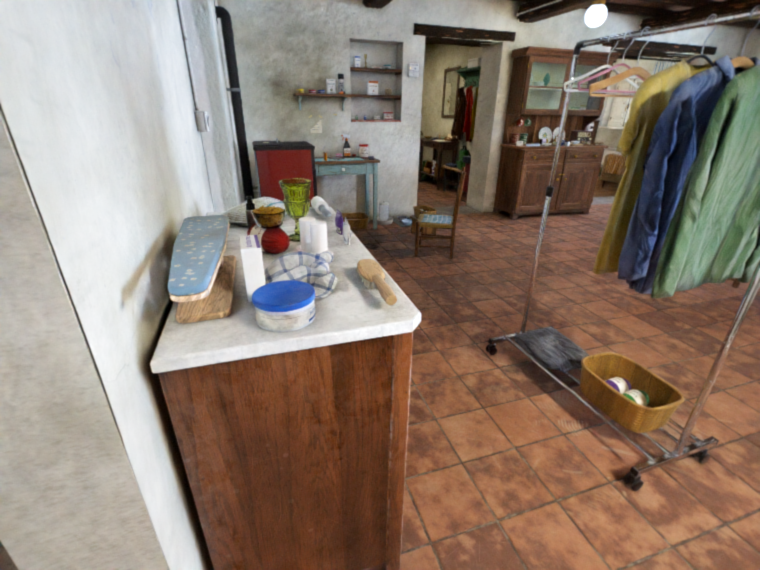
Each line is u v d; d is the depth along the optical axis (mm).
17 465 507
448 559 1206
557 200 5072
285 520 904
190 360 653
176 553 714
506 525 1308
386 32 4076
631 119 1227
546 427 1718
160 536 644
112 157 637
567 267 3495
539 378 2032
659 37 5103
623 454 1589
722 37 5408
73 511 562
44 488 532
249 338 698
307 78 4020
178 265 699
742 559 1220
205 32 2316
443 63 6777
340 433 847
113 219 608
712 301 2903
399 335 783
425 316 2624
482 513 1345
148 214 807
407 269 3391
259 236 1065
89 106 568
